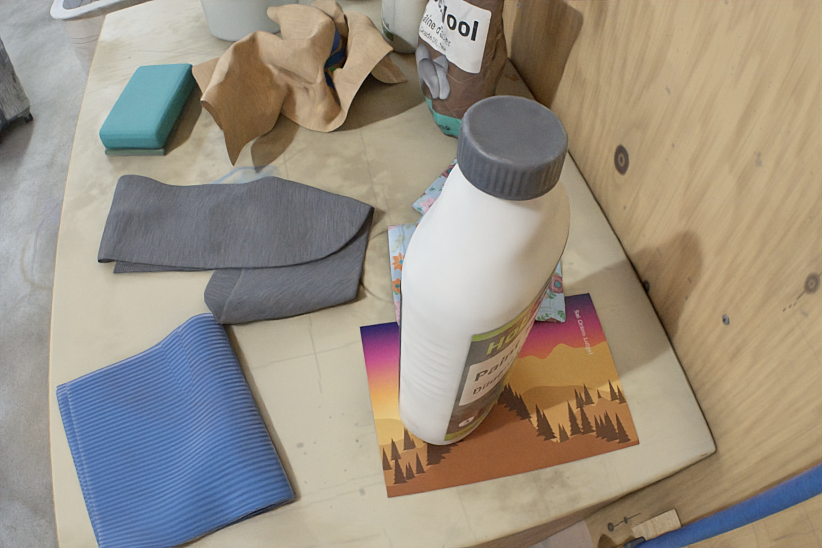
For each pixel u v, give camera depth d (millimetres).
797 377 285
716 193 336
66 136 1735
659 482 472
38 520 1064
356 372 401
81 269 437
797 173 259
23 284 1408
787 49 238
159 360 392
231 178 492
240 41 467
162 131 490
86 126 532
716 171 330
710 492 391
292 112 531
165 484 342
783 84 250
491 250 215
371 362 404
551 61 514
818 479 217
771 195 284
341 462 366
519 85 574
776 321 300
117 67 588
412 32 566
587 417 386
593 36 430
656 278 431
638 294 443
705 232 357
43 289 1403
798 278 275
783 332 294
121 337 405
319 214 458
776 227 286
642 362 411
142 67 532
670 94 356
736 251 328
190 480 340
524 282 227
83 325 409
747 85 279
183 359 386
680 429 382
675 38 331
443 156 513
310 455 367
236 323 417
